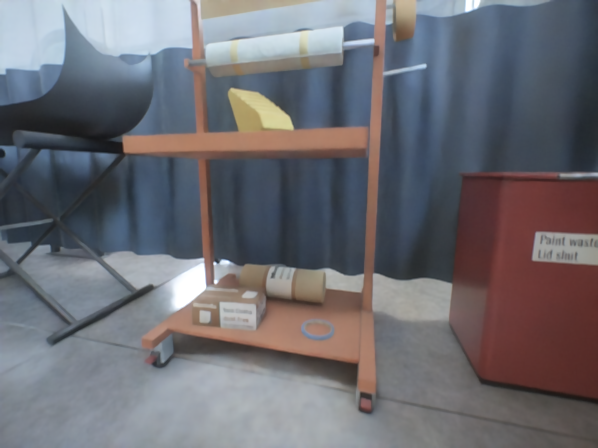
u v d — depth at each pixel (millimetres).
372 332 809
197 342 950
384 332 1008
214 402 705
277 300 999
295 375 797
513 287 697
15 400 712
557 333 688
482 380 761
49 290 1361
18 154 1560
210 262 1062
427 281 1467
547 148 943
